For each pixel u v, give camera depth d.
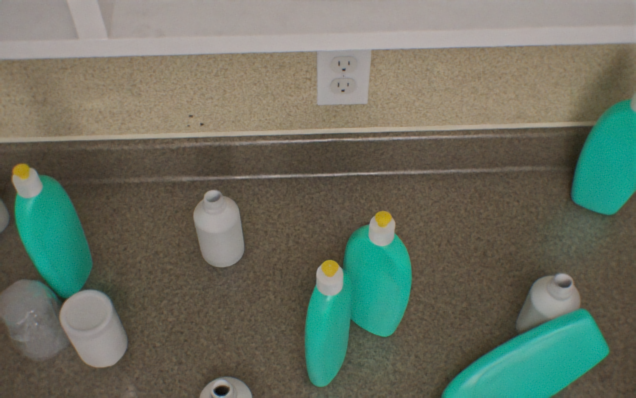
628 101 0.986
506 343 0.930
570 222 1.131
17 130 1.107
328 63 1.015
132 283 1.074
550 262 1.093
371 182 1.173
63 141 1.119
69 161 1.136
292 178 1.177
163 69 1.021
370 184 1.171
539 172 1.184
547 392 0.935
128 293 1.065
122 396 0.981
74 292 1.052
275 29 0.571
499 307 1.052
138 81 1.037
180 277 1.079
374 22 0.575
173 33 0.568
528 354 0.919
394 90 1.069
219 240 1.030
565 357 0.920
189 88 1.051
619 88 1.082
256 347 1.019
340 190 1.164
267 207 1.147
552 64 1.039
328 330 0.854
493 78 1.057
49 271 0.982
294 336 1.028
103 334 0.905
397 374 0.998
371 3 0.587
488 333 1.030
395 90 1.069
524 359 0.919
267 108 1.089
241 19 0.577
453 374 0.998
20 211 0.900
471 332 1.031
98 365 0.956
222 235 1.022
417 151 1.146
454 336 1.028
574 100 1.099
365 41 0.576
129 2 0.588
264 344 1.022
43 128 1.106
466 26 0.572
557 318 0.928
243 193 1.161
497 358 0.921
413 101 1.088
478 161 1.171
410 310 1.050
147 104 1.073
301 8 0.584
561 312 0.941
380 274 0.896
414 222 1.131
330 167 1.170
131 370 1.001
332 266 0.803
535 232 1.121
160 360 1.009
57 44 0.567
